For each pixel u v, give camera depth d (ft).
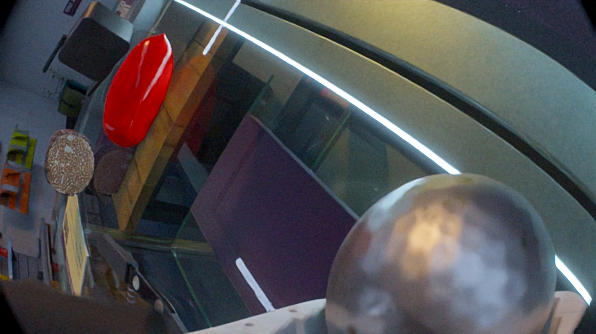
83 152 0.820
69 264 0.914
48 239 5.545
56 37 10.596
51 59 0.839
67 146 0.775
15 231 5.490
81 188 0.828
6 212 5.582
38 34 9.750
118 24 0.865
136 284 0.473
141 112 0.533
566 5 2.394
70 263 0.902
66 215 1.046
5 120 7.991
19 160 6.530
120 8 4.362
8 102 8.818
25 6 8.227
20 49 9.329
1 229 4.994
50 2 9.301
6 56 8.778
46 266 4.402
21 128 8.675
